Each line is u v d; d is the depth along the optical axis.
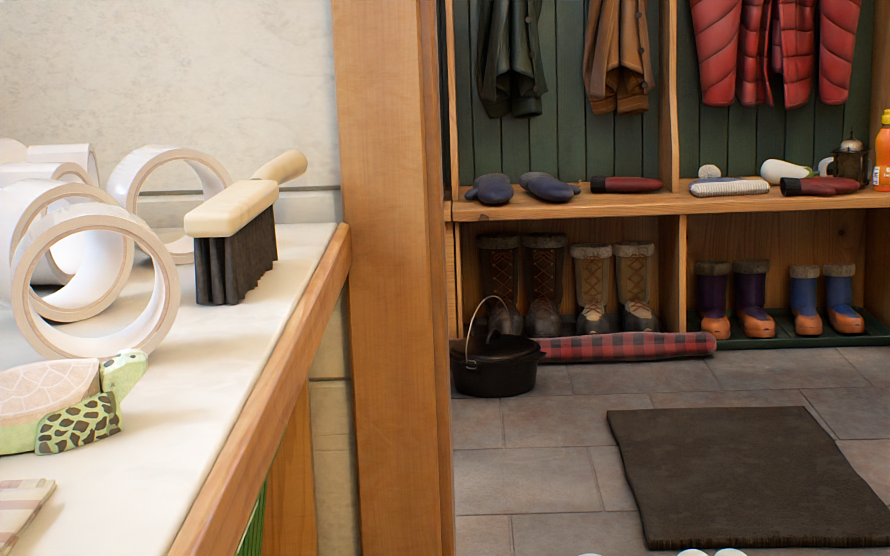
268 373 0.763
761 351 3.938
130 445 0.654
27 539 0.547
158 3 1.201
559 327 4.030
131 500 0.584
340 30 1.188
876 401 3.459
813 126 4.213
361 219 1.225
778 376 3.695
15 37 1.209
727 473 2.969
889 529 2.633
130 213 0.804
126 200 1.039
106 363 0.682
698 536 2.625
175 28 1.205
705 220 4.284
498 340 3.657
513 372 3.574
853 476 2.906
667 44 3.977
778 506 2.781
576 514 2.804
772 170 4.001
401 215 1.224
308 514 1.284
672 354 3.863
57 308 0.890
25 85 1.219
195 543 0.537
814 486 2.881
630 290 4.128
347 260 1.188
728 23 3.972
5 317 0.920
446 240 3.872
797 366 3.780
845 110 4.200
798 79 4.085
